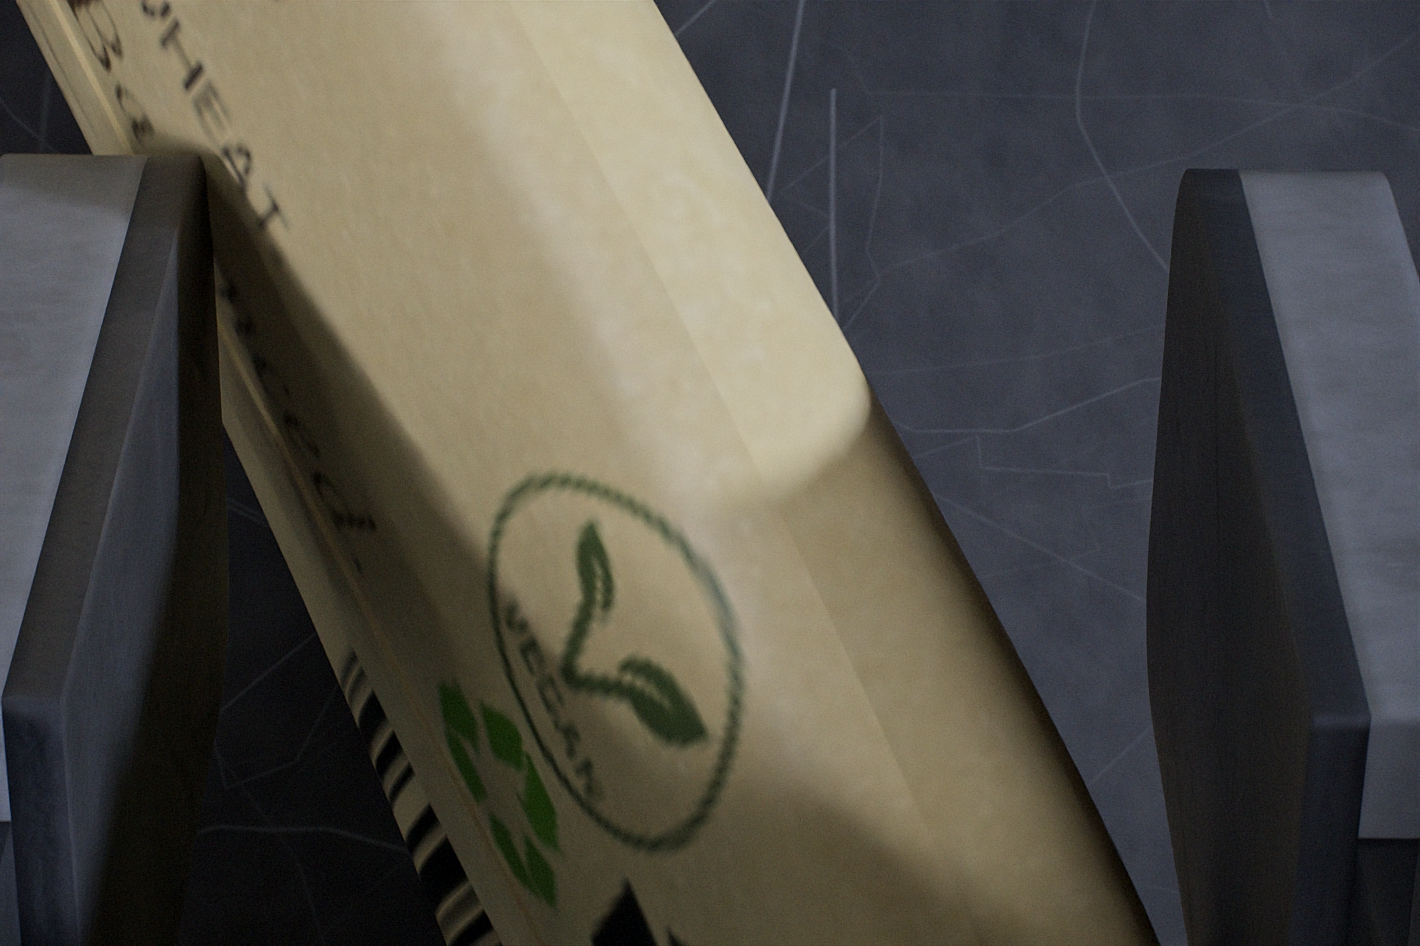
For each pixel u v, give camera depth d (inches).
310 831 7.34
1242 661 5.06
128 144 6.07
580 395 5.24
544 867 5.71
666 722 5.27
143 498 5.16
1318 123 7.78
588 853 5.54
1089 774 7.50
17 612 4.64
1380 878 4.51
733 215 5.29
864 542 5.22
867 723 5.16
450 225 5.30
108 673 4.87
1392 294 5.33
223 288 5.92
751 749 5.18
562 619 5.40
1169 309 5.88
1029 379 7.63
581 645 5.38
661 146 5.26
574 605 5.36
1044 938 5.15
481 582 5.55
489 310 5.30
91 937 4.75
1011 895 5.15
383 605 5.88
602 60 5.26
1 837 4.54
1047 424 7.62
